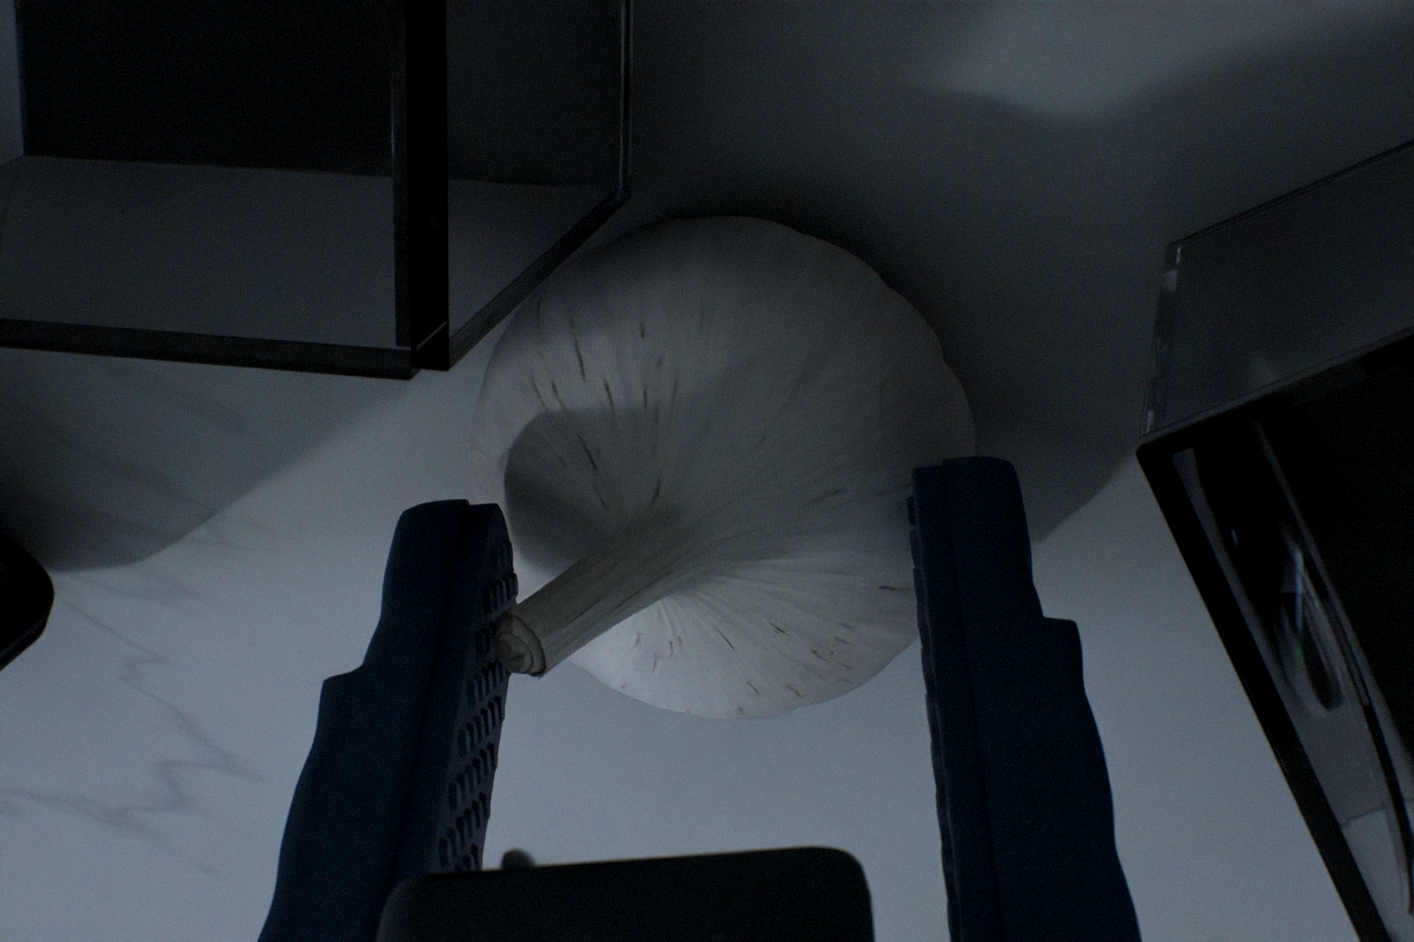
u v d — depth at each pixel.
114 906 0.355
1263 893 0.319
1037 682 0.232
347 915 0.213
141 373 0.327
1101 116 0.290
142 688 0.343
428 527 0.269
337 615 0.333
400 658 0.247
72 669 0.344
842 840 0.328
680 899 0.159
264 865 0.348
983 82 0.292
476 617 0.255
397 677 0.243
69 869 0.355
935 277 0.301
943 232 0.299
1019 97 0.292
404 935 0.159
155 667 0.341
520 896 0.161
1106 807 0.215
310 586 0.332
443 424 0.320
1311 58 0.283
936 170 0.296
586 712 0.330
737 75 0.298
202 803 0.347
